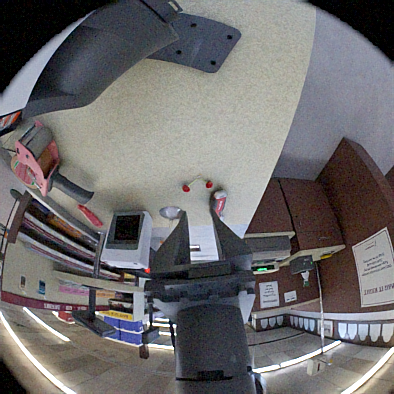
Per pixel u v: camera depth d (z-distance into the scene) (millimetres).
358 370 966
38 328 2223
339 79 388
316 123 813
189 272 101
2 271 325
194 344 77
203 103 154
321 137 923
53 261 1072
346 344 2416
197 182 303
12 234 466
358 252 853
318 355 950
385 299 466
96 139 175
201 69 103
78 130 147
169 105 152
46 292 863
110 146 196
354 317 2634
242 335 88
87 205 340
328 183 1216
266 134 198
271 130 190
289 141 1029
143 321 3792
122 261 311
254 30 52
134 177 273
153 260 111
